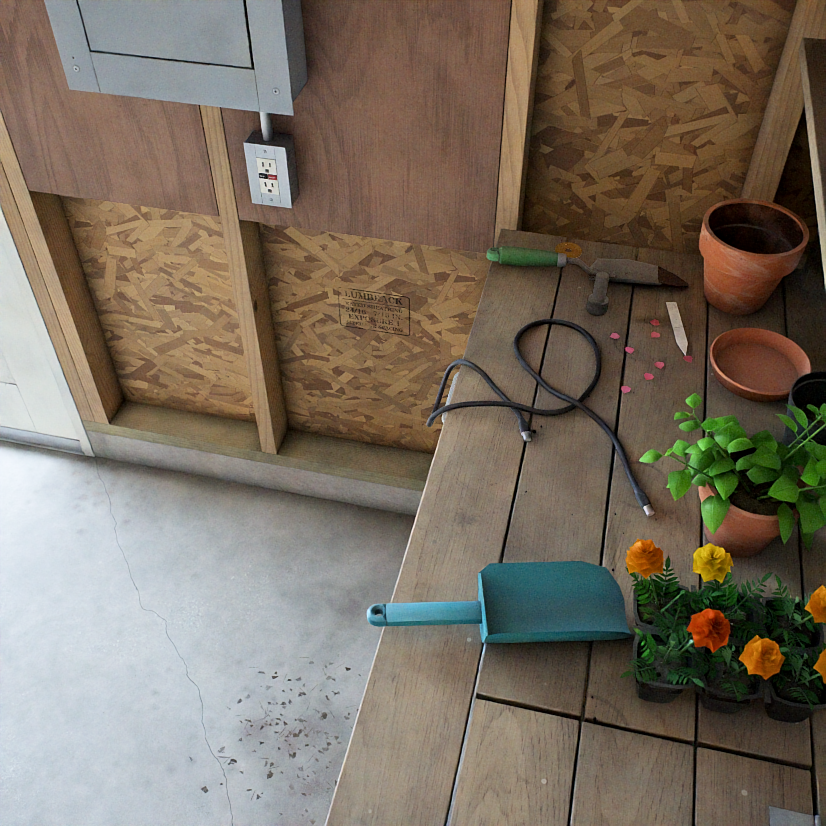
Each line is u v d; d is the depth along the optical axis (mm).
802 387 1193
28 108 1664
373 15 1395
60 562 2164
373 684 990
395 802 904
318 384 2133
